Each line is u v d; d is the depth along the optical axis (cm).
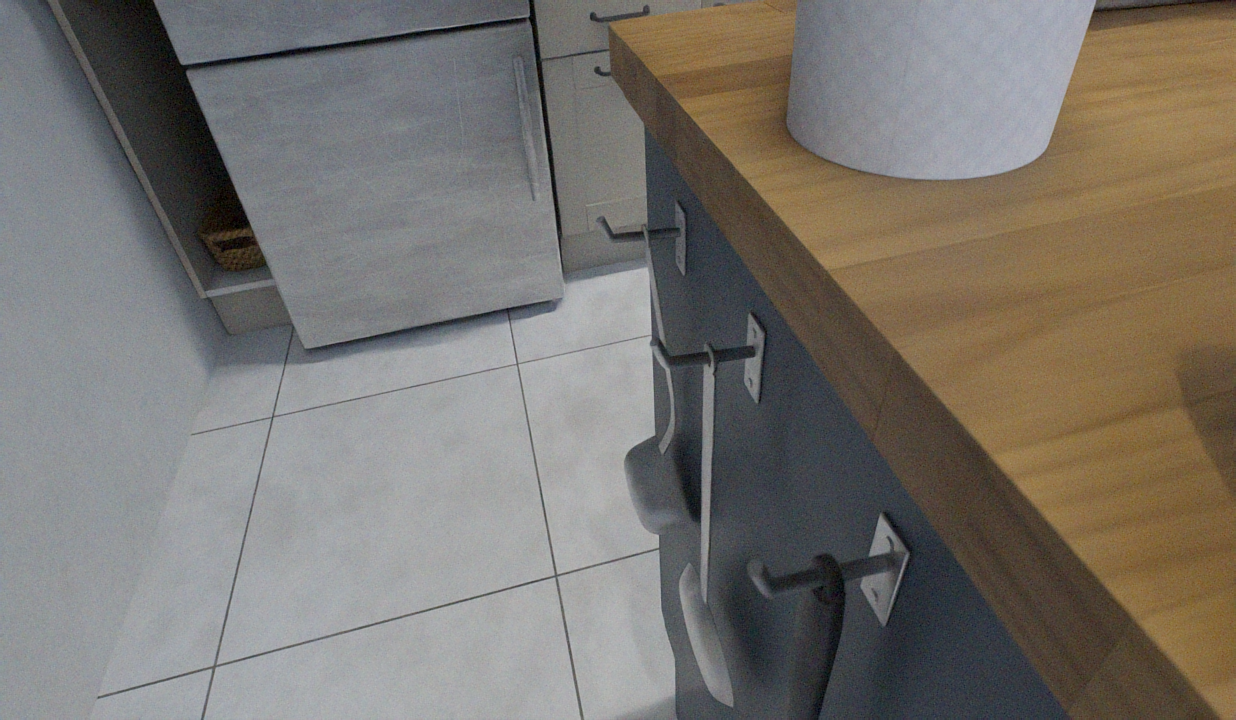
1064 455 17.2
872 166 29.5
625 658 109.1
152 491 136.8
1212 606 14.0
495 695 106.1
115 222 141.6
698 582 53.0
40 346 112.4
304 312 164.7
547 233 168.4
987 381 19.4
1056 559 15.7
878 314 22.1
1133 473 16.6
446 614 117.2
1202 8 44.2
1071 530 15.5
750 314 37.8
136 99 154.6
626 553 124.0
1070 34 26.2
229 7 125.7
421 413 156.3
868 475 28.1
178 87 178.2
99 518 119.1
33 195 117.7
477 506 134.6
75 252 126.4
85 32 138.7
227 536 133.3
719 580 58.0
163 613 121.3
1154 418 17.9
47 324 115.1
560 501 134.1
